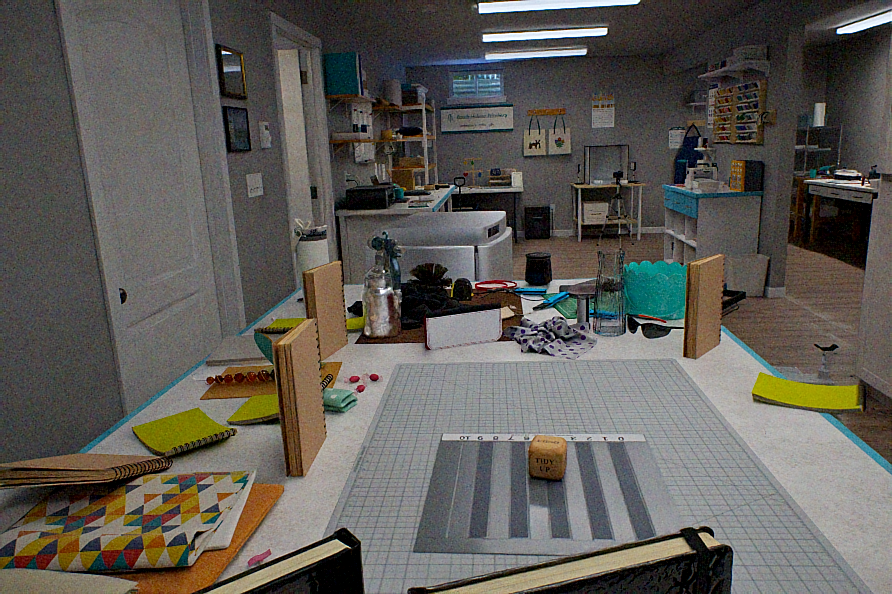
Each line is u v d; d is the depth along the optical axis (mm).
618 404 1207
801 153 9055
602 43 7651
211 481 916
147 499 878
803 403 1169
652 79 8968
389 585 738
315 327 1075
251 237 3348
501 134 9276
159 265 2597
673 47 8293
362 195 4994
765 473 945
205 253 2999
